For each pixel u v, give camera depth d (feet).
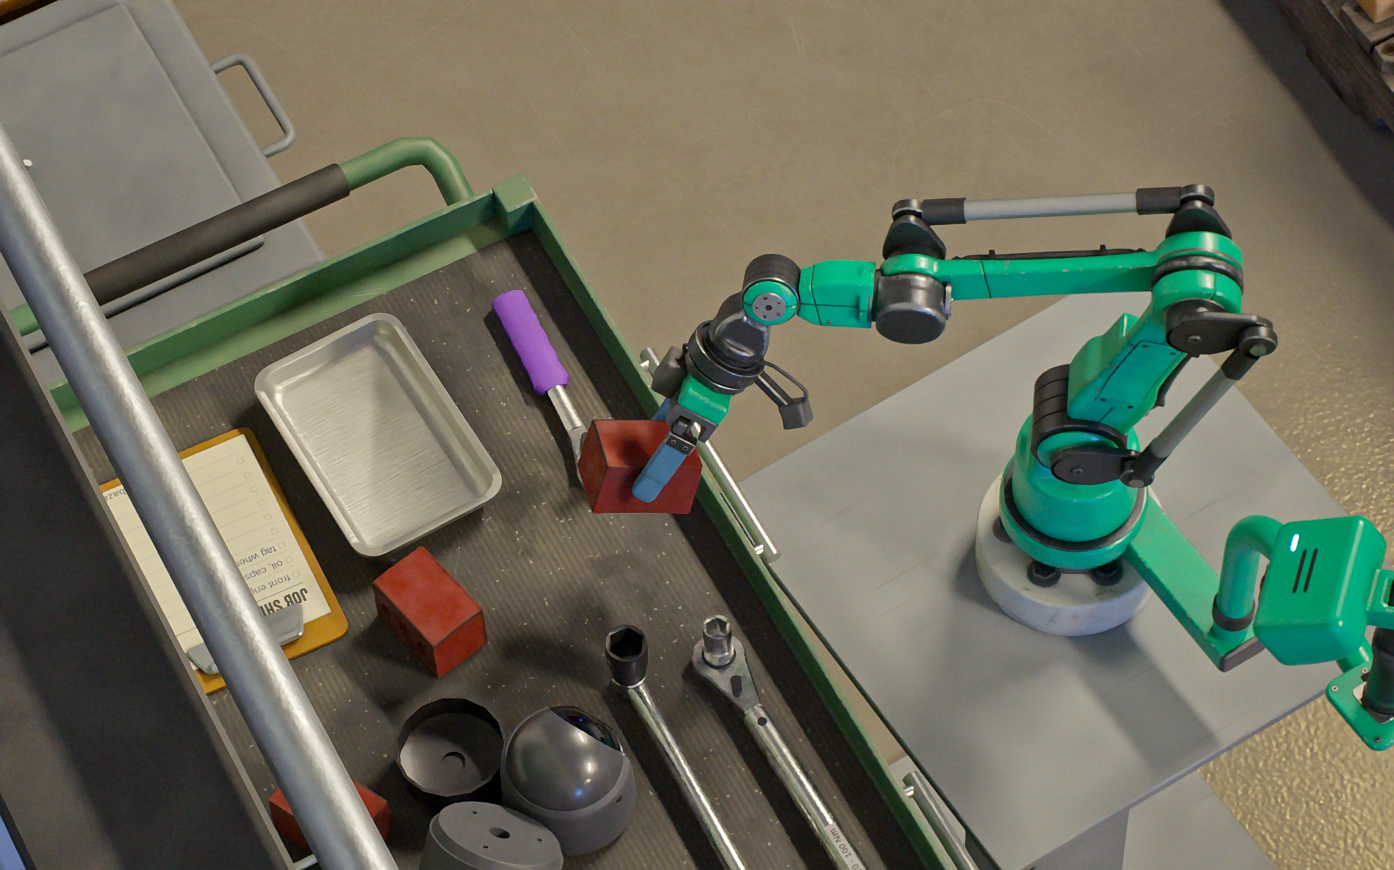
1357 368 13.927
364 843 5.513
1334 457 13.756
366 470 10.645
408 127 14.813
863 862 9.896
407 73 14.940
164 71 12.447
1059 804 10.282
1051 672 10.475
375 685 10.350
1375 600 8.873
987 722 10.418
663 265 14.401
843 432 10.901
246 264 12.082
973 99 14.649
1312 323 14.035
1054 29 14.775
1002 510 10.378
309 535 10.597
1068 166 14.462
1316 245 14.197
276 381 10.782
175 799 5.732
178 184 12.215
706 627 10.145
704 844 10.038
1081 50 14.716
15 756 5.791
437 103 14.857
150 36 12.554
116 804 5.736
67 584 5.929
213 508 10.645
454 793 10.025
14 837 5.734
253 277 12.055
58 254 6.069
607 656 10.107
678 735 10.199
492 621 10.415
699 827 10.063
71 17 12.620
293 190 11.091
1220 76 14.602
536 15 15.023
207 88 12.431
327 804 5.547
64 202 12.218
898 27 14.844
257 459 10.716
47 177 12.272
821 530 10.752
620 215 14.528
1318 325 14.029
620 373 10.768
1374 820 13.061
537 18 15.016
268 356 10.896
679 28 14.933
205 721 5.792
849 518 10.763
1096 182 14.416
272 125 14.873
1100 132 14.525
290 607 10.456
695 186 14.564
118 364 5.960
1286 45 14.645
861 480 10.820
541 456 10.657
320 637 10.422
